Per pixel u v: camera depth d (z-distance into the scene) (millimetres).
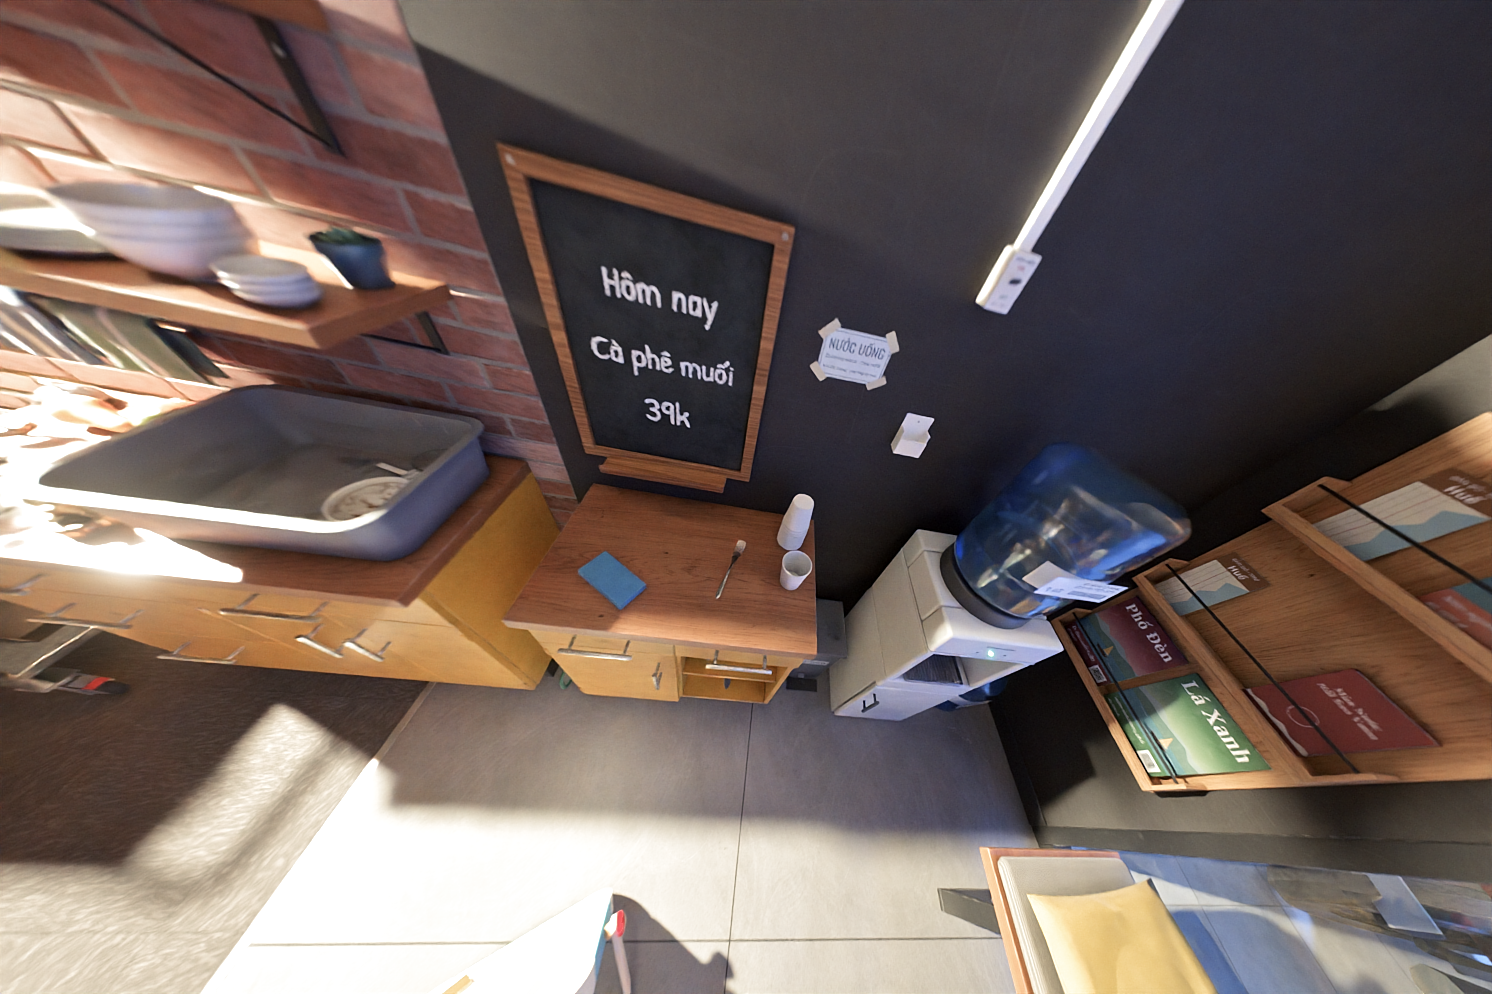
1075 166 480
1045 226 542
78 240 434
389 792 1031
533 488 988
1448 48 409
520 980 758
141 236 409
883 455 892
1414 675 644
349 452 833
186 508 537
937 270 589
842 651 1278
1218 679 847
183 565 603
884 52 424
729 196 527
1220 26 403
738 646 762
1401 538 670
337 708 1133
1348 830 687
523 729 1197
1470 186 494
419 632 821
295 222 569
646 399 778
